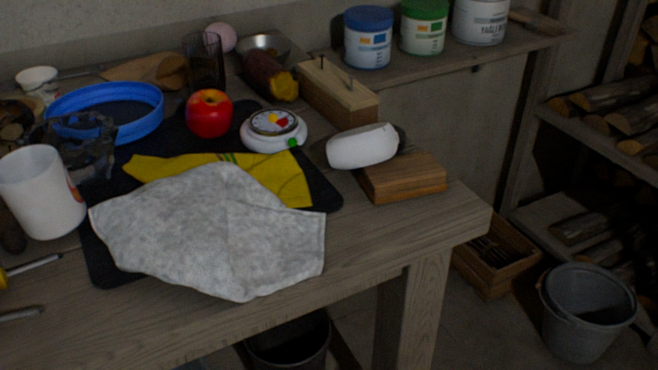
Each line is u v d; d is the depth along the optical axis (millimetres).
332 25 1293
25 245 648
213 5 1133
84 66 1066
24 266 611
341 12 1286
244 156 784
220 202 648
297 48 1136
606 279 1538
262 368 1068
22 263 643
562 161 2099
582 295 1597
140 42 1104
